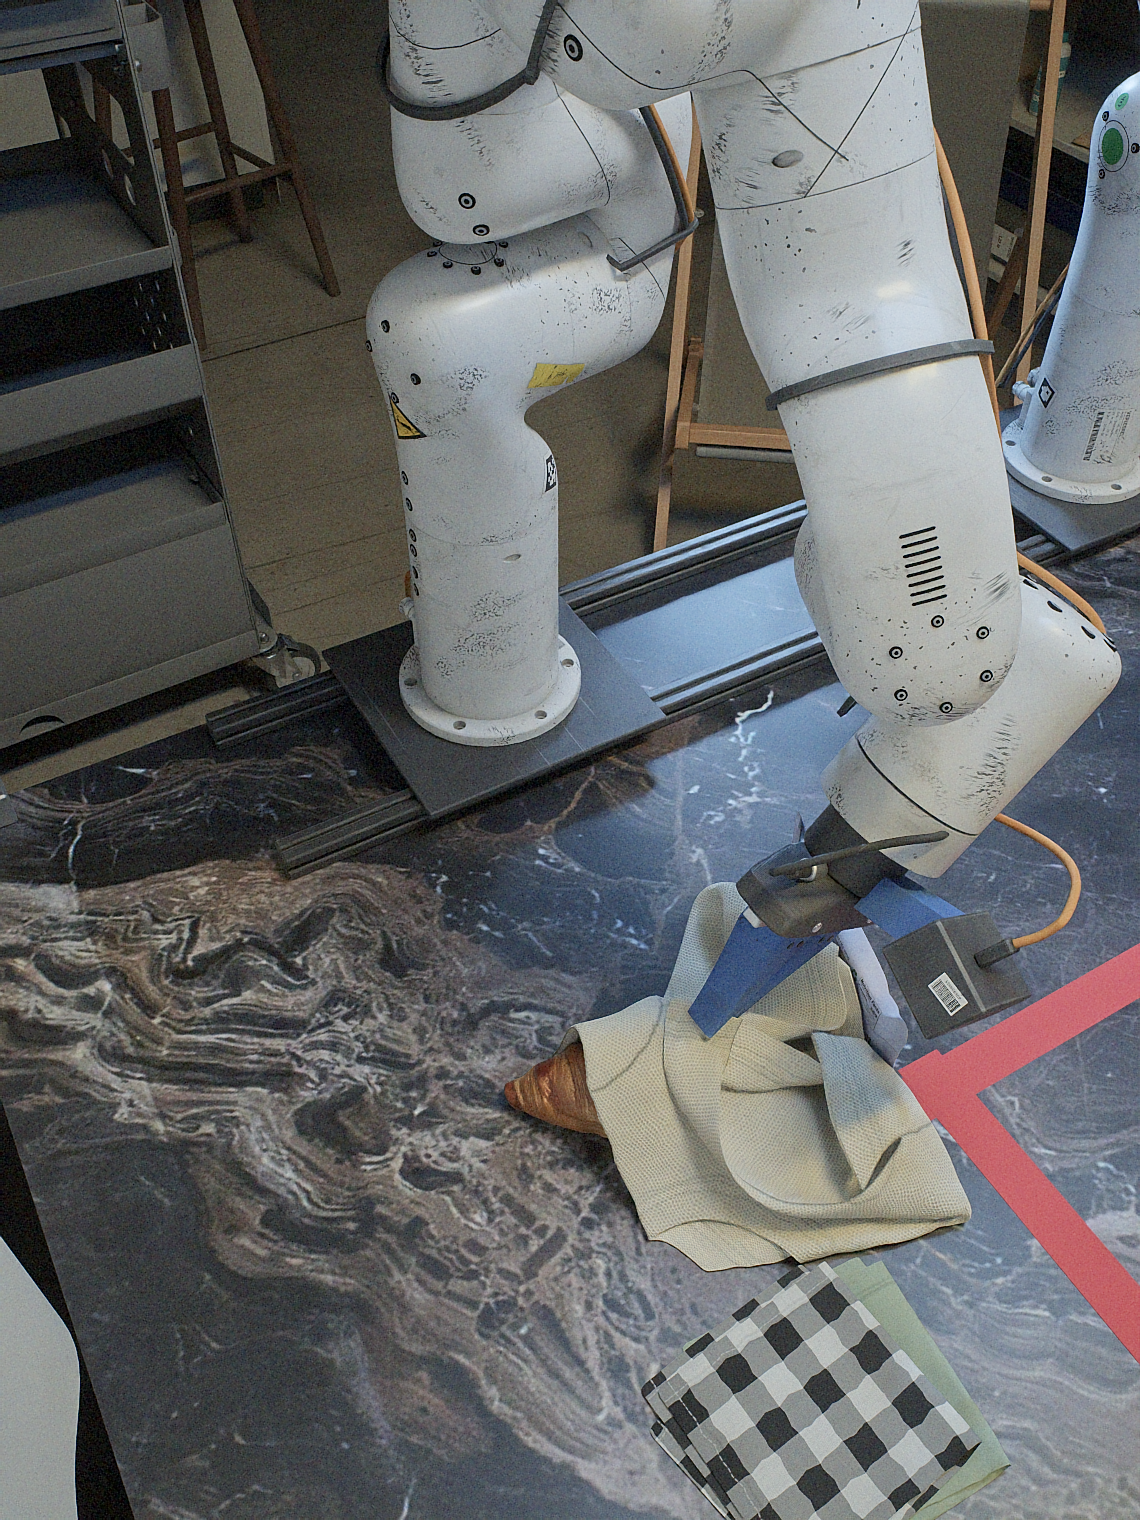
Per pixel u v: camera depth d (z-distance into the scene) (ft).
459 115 1.983
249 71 10.075
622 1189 2.332
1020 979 2.102
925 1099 2.457
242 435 8.554
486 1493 2.000
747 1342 2.128
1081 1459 2.041
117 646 6.102
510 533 2.604
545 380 2.425
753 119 1.559
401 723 2.989
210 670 6.450
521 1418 2.073
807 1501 1.971
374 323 2.345
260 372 9.077
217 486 5.944
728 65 1.483
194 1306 2.185
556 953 2.672
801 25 1.485
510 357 2.334
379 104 12.281
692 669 3.249
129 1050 2.510
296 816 2.912
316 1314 2.179
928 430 1.593
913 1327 2.148
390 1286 2.211
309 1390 2.098
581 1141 2.393
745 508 8.075
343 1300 2.195
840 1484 1.987
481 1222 2.288
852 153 1.552
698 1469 2.020
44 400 5.174
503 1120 2.420
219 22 9.751
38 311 6.062
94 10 4.421
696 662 3.266
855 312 1.615
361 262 10.175
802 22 1.483
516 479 2.521
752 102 1.549
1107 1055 2.525
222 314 9.610
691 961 2.649
